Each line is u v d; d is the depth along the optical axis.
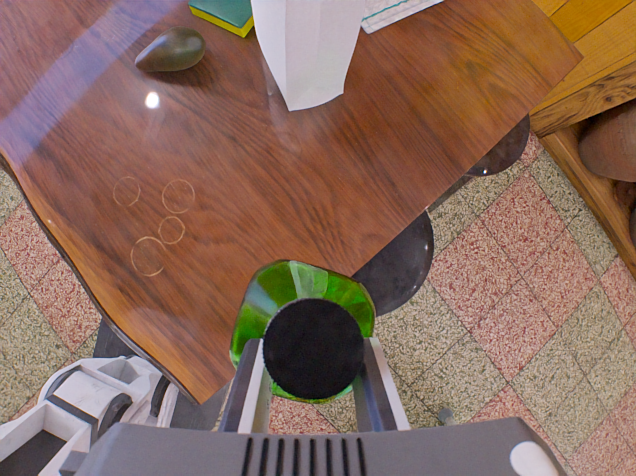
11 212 1.171
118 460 0.059
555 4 0.817
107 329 1.042
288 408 1.253
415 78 0.519
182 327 0.490
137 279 0.485
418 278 0.752
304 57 0.369
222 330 0.494
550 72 0.539
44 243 1.184
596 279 1.359
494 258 1.317
